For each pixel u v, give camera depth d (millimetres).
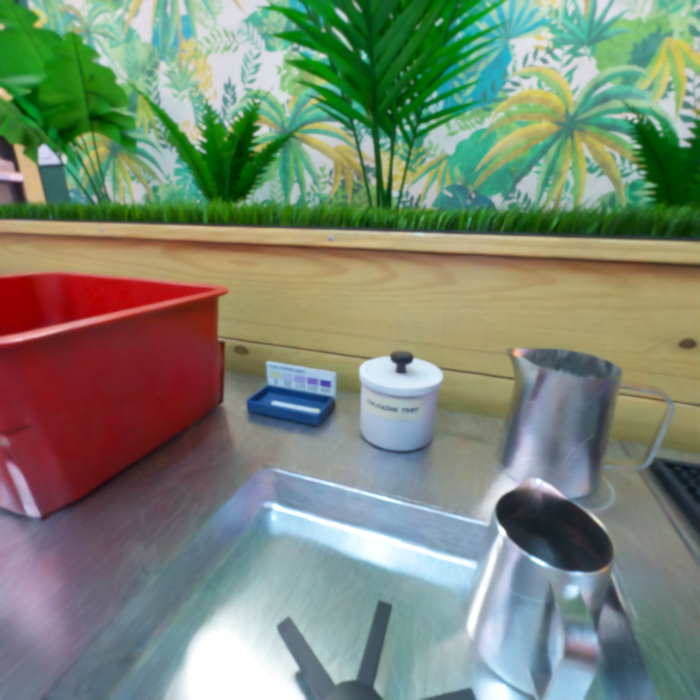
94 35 842
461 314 439
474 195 688
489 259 410
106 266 606
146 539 260
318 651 229
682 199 450
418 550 303
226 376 543
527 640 202
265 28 717
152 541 258
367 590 269
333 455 362
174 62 799
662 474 334
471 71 630
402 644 235
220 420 421
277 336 537
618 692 208
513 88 618
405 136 540
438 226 413
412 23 426
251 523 326
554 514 245
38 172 1024
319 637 237
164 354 345
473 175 679
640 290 372
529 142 635
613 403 294
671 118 565
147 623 229
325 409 427
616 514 296
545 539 255
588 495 314
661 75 554
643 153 443
